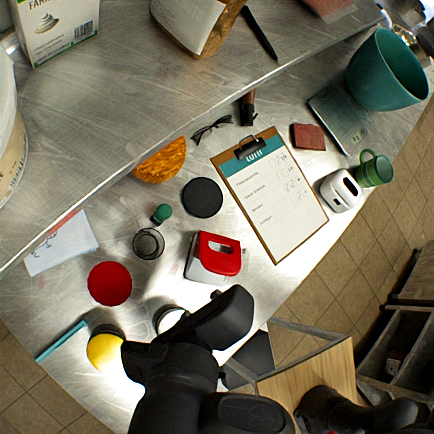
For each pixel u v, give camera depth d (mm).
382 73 774
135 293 645
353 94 964
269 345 1409
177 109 392
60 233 604
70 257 603
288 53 479
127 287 549
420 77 866
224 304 396
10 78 197
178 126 388
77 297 601
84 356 579
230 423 239
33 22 252
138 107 375
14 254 295
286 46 481
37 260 575
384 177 862
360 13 612
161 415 242
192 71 409
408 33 1158
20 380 1176
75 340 580
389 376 1692
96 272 534
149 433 221
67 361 563
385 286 2055
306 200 825
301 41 498
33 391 1188
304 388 837
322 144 872
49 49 321
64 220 337
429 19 1642
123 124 365
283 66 470
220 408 256
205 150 757
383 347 1700
